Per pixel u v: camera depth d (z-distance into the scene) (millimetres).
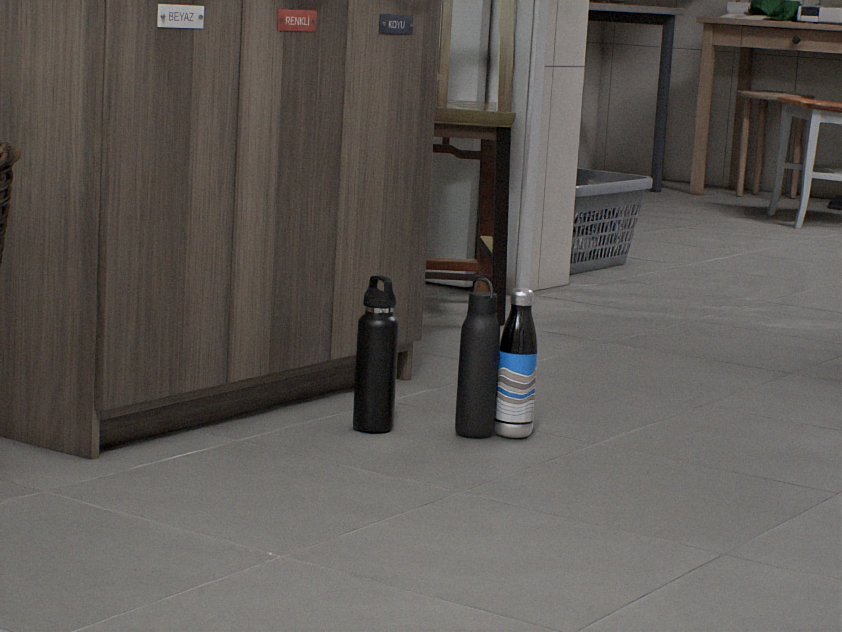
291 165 3216
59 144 2883
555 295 4856
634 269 5430
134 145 2871
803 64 7959
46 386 2959
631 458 3140
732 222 6818
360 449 3092
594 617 2310
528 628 2255
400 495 2821
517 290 3198
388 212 3491
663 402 3605
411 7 3457
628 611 2341
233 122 3066
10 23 2914
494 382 3204
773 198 7112
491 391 3201
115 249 2868
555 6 4780
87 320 2892
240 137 3087
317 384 3480
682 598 2406
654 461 3129
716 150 8231
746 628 2303
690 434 3346
